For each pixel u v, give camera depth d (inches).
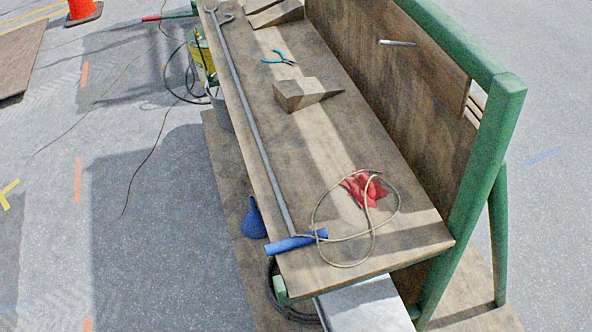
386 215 40.14
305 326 64.47
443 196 43.72
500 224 39.36
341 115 49.68
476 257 69.80
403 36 37.90
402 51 39.00
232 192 83.10
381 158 44.91
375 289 45.39
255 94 53.22
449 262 41.01
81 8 143.66
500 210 37.15
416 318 52.35
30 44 131.63
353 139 47.00
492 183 32.71
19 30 141.23
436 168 43.79
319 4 66.40
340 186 42.82
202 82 108.94
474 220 36.24
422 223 39.22
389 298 44.54
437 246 37.45
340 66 56.05
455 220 37.02
